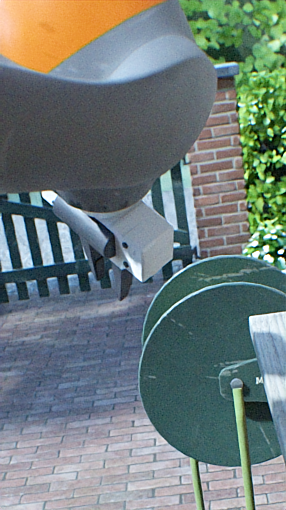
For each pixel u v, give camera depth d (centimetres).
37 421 377.8
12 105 46.5
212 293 140.4
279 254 463.3
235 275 158.5
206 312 141.8
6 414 391.0
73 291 572.7
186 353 144.9
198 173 500.0
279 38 1409.4
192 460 171.8
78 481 319.6
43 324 513.2
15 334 502.5
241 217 510.2
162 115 52.2
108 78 51.8
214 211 509.0
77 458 338.0
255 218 506.2
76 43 51.3
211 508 287.5
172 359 145.4
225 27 1444.1
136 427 356.7
